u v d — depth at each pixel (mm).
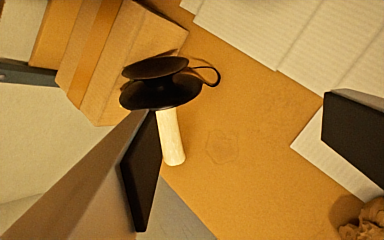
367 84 311
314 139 348
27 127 624
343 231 317
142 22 362
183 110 470
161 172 505
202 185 454
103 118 431
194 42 451
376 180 51
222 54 422
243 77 404
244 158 408
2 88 517
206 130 445
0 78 439
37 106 605
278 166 379
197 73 450
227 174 426
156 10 476
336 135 65
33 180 763
